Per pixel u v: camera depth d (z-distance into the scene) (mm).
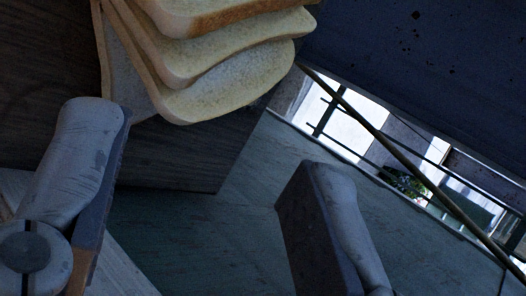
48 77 261
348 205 88
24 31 235
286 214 96
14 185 255
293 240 91
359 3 626
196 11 199
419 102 557
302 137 1551
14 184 256
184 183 413
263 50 295
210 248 357
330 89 1349
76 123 73
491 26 518
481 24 525
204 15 199
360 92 618
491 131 502
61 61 262
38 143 279
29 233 51
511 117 491
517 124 486
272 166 778
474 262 976
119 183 353
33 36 241
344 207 86
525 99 484
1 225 51
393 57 586
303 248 86
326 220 82
